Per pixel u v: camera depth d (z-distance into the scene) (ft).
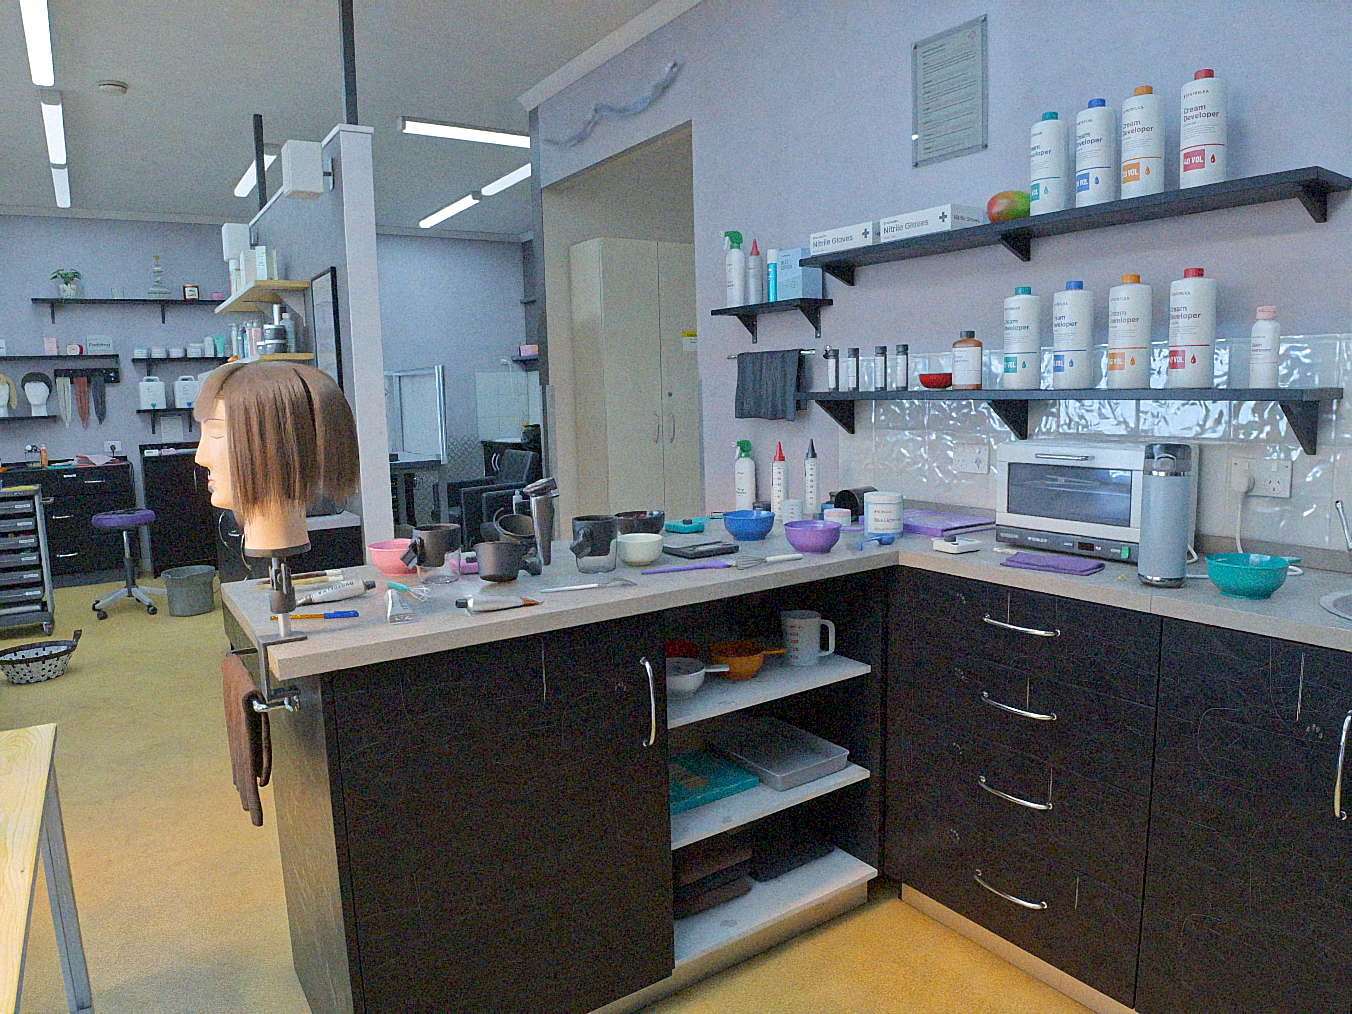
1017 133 6.996
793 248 9.314
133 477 20.812
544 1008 5.250
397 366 25.053
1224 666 4.656
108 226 20.781
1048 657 5.566
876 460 8.608
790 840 7.243
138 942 6.697
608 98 12.086
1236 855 4.671
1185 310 5.504
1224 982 4.765
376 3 10.325
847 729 7.067
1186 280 5.484
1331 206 5.232
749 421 10.202
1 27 10.228
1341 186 5.034
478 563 5.644
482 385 26.496
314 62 12.102
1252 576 4.694
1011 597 5.760
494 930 5.016
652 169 15.110
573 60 12.411
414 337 25.245
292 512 4.216
